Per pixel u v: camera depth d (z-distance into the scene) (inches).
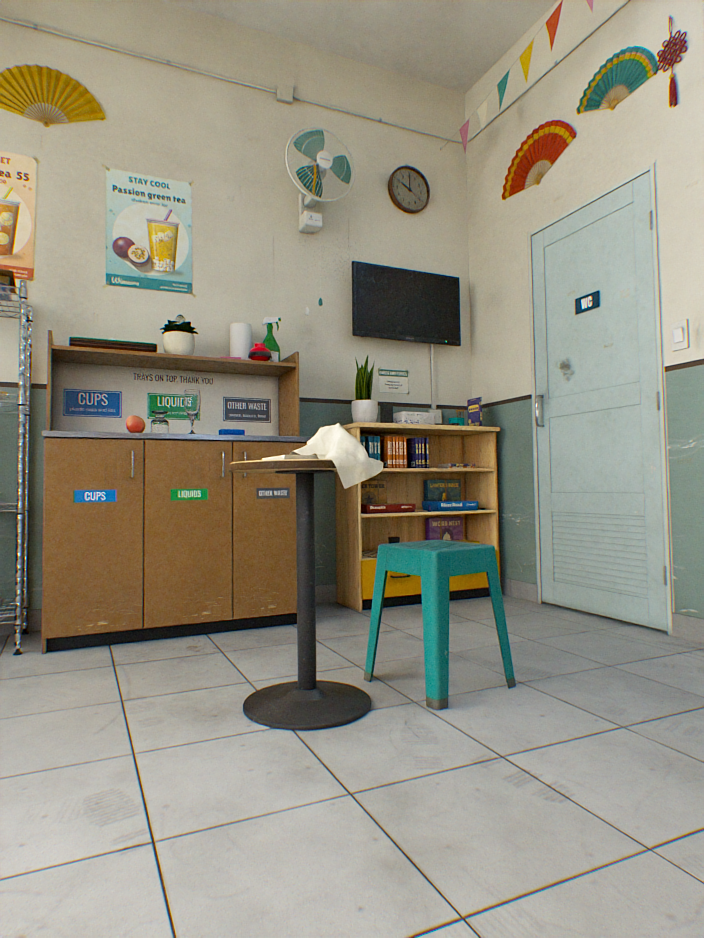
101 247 115.65
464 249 151.12
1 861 41.10
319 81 136.79
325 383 133.53
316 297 133.71
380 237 141.26
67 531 94.32
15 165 110.15
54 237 112.32
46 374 110.57
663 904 36.15
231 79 127.37
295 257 132.13
